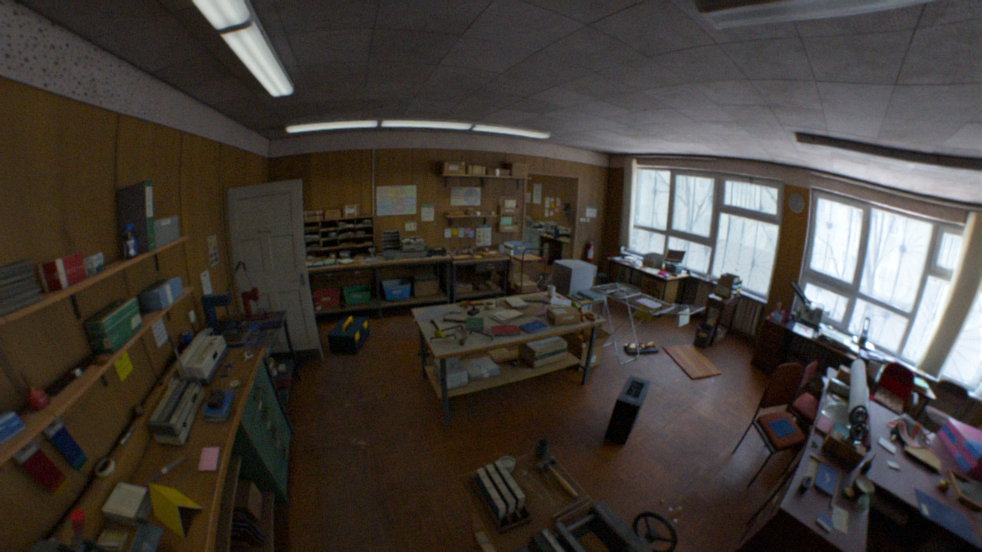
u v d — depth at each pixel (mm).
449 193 4944
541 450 1243
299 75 1556
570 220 7717
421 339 2897
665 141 3694
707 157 3964
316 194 4038
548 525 896
